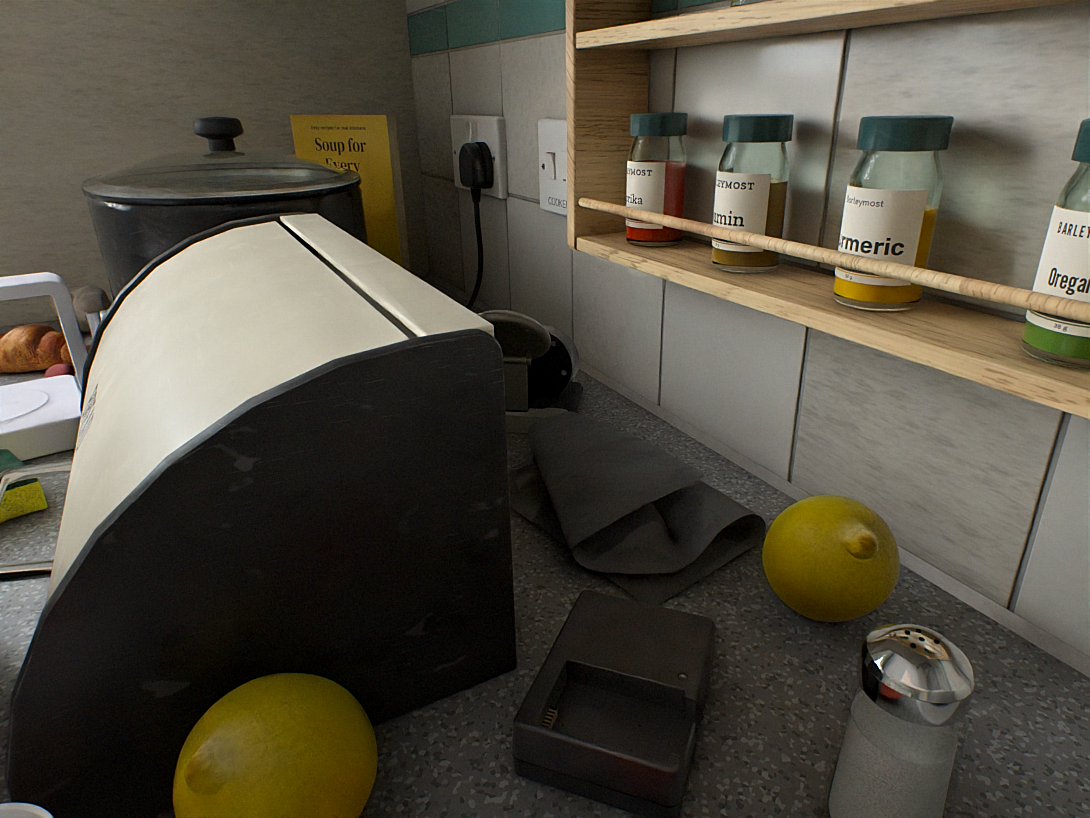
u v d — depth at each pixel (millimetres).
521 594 392
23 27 797
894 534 421
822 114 408
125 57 847
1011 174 325
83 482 310
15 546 442
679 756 263
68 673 239
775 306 379
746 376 507
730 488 495
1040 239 320
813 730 306
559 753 273
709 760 293
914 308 356
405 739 305
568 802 277
